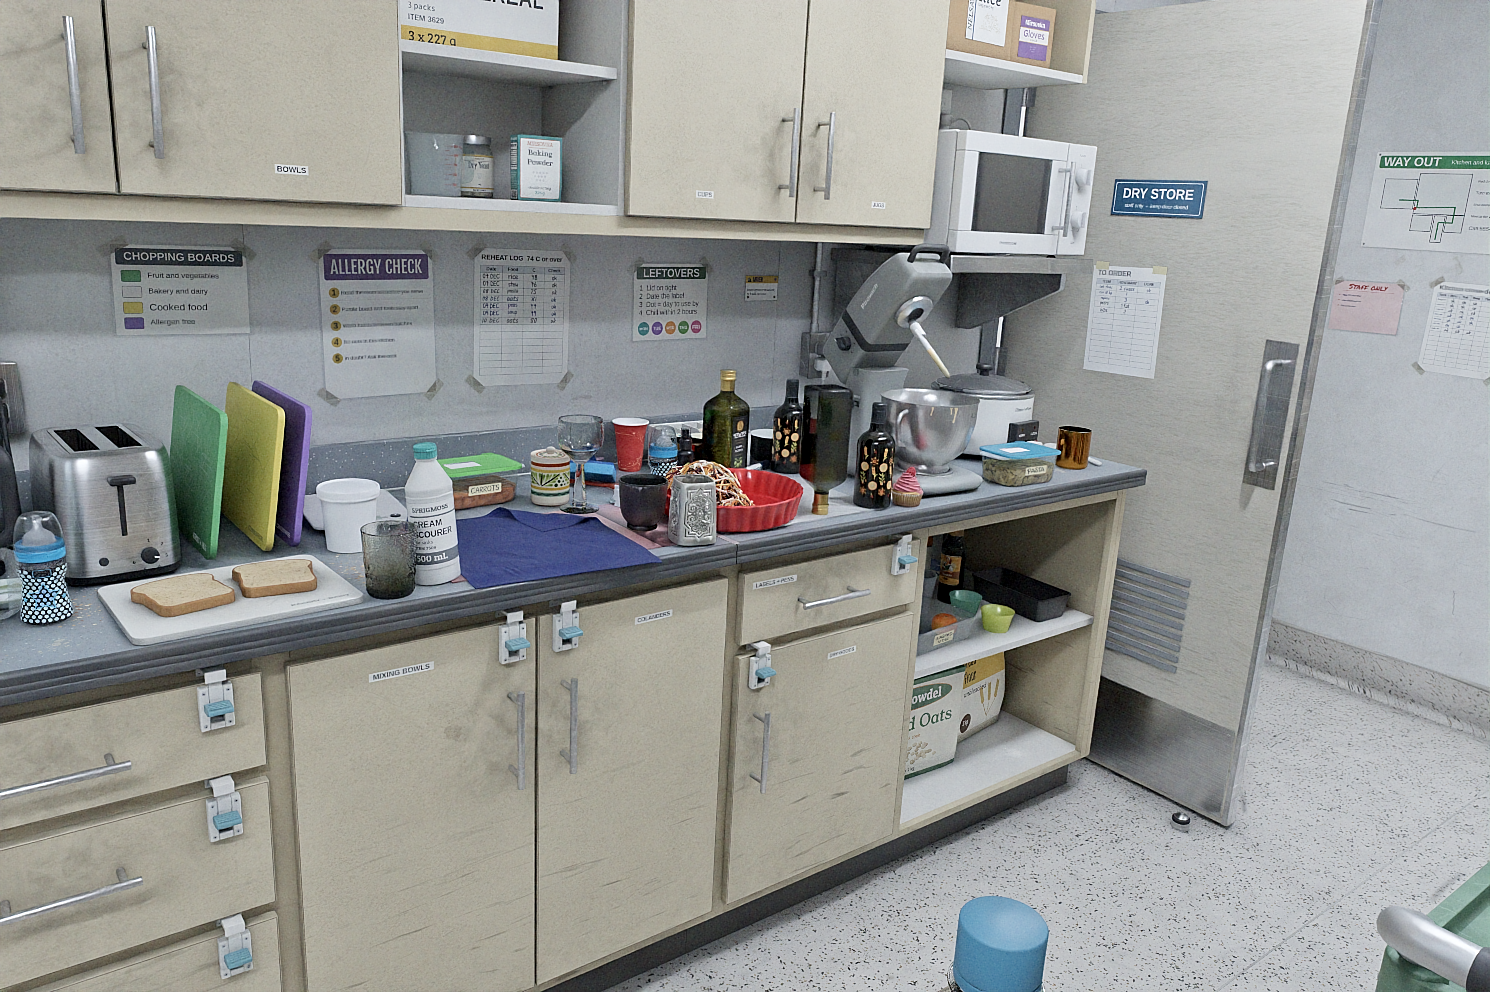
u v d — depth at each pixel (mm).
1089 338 2961
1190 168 2679
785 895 2382
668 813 2015
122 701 1391
